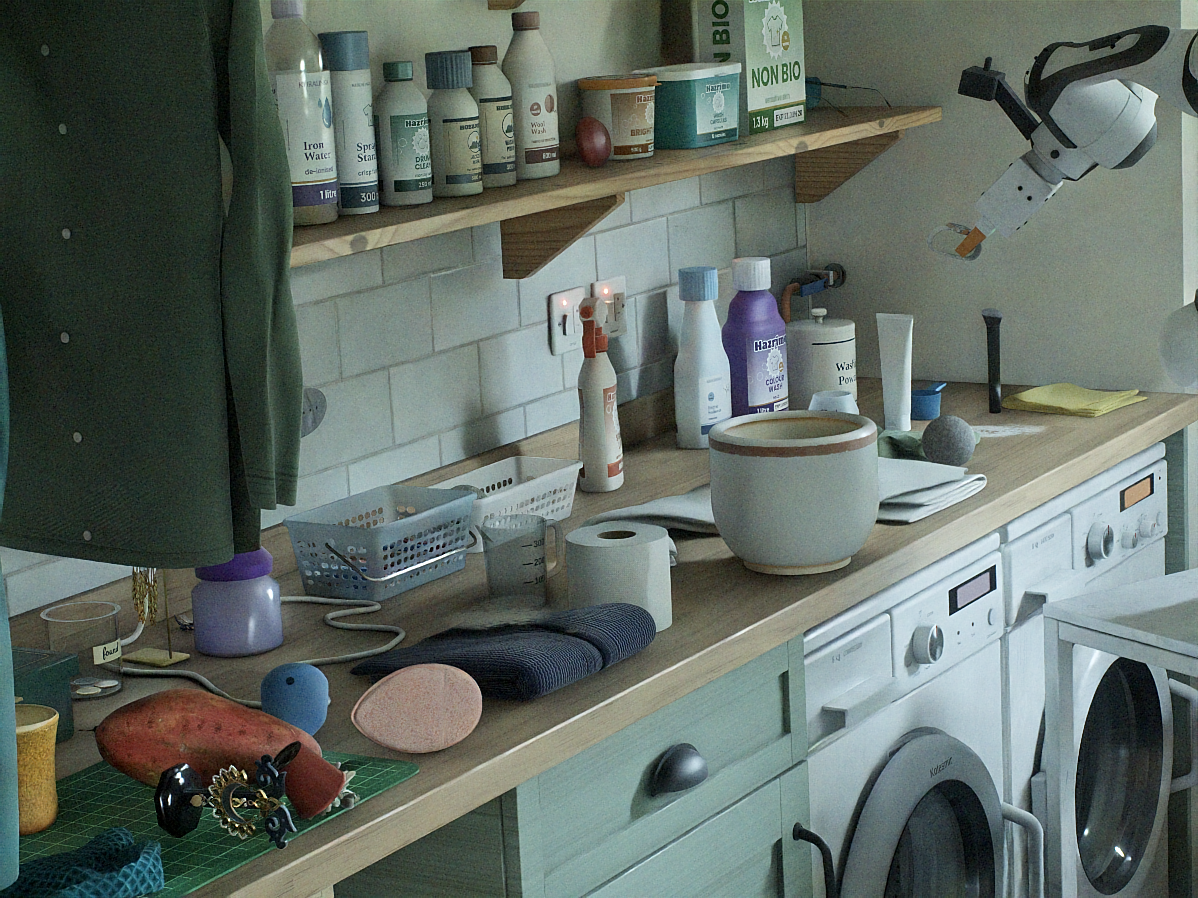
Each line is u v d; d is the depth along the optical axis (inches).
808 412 131.85
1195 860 173.76
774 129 159.68
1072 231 168.95
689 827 117.61
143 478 102.10
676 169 143.46
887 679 133.35
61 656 107.38
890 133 170.36
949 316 174.16
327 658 116.92
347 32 126.61
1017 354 172.30
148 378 101.14
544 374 152.43
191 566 101.93
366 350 138.40
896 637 136.12
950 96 171.35
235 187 97.30
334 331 136.12
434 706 103.40
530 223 145.38
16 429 105.22
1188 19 164.11
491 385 148.05
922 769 136.16
